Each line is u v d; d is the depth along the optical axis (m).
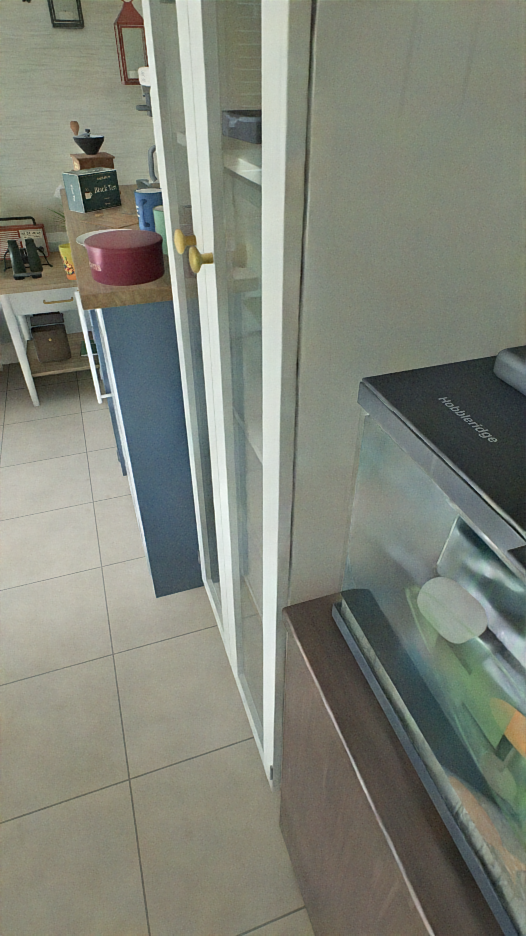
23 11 2.070
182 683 1.346
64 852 1.056
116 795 1.139
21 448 2.183
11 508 1.885
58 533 1.783
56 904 0.990
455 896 0.419
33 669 1.379
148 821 1.099
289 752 0.795
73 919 0.973
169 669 1.378
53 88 2.232
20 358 2.306
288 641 0.664
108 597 1.566
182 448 1.289
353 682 0.565
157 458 1.282
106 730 1.251
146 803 1.126
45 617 1.509
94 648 1.428
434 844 0.447
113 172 1.595
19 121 2.258
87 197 1.560
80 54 2.197
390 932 0.506
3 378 2.678
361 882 0.566
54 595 1.572
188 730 1.251
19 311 2.184
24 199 2.422
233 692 1.327
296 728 0.718
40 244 2.396
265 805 1.123
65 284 2.163
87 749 1.216
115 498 1.928
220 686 1.340
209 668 1.380
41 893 1.004
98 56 2.219
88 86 2.265
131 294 1.032
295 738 0.736
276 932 0.958
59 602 1.552
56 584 1.606
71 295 2.214
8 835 1.080
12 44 2.114
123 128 2.389
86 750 1.214
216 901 0.994
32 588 1.594
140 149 2.456
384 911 0.511
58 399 2.507
